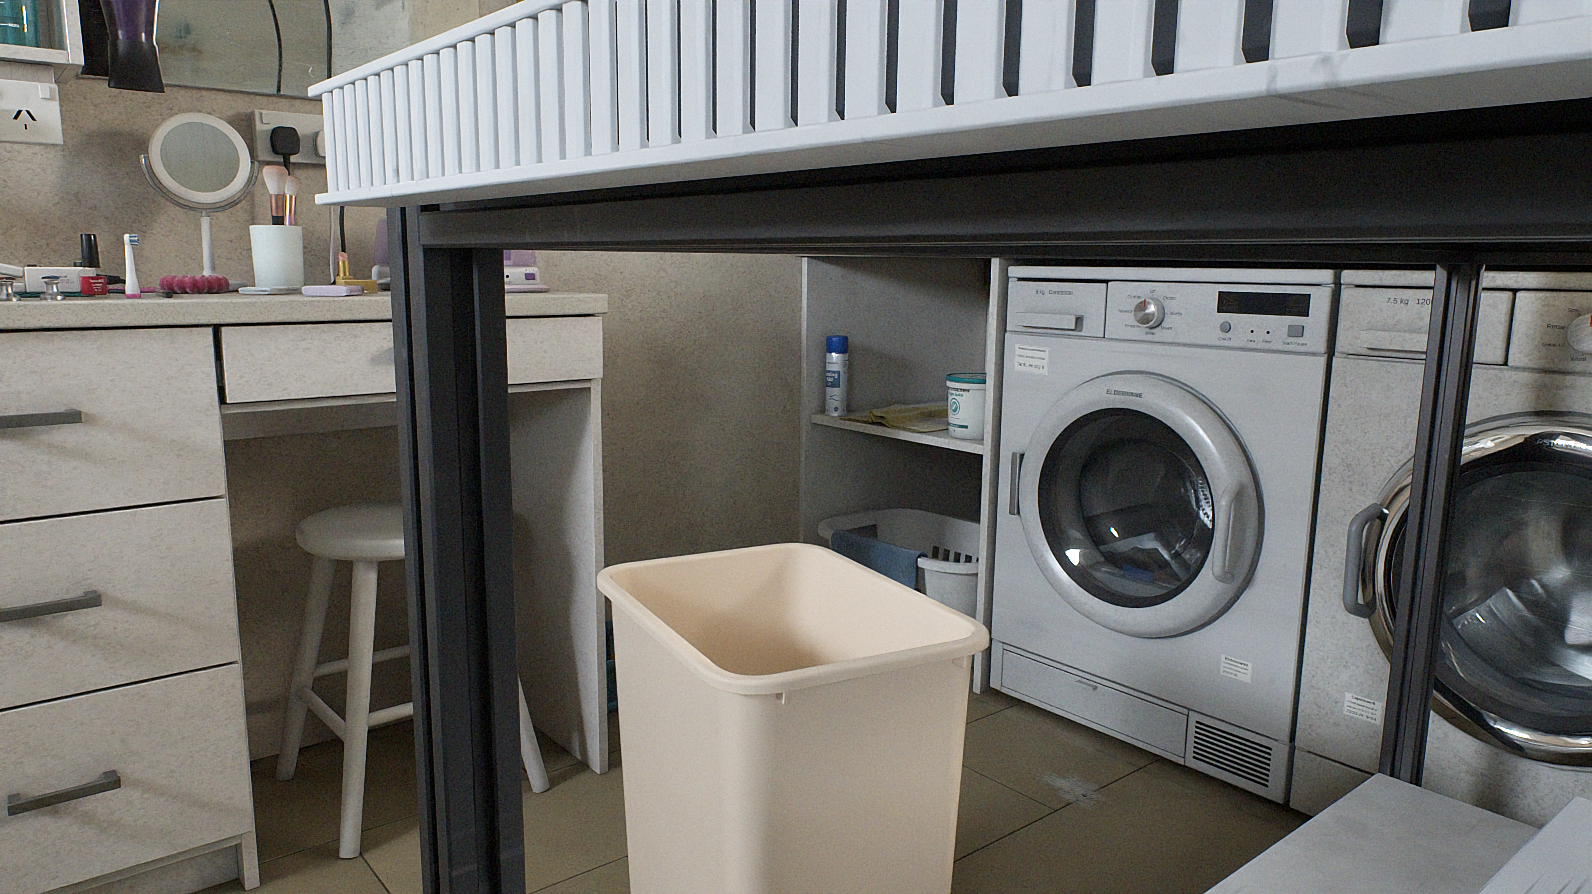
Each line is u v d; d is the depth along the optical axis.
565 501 1.780
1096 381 1.824
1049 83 0.151
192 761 1.365
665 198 0.299
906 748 1.007
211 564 1.346
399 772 1.788
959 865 1.527
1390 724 1.310
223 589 1.359
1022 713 2.046
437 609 0.471
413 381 0.473
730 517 2.404
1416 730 1.288
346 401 1.441
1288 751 1.663
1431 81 0.116
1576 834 0.584
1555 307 1.326
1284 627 1.643
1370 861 1.127
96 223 1.578
